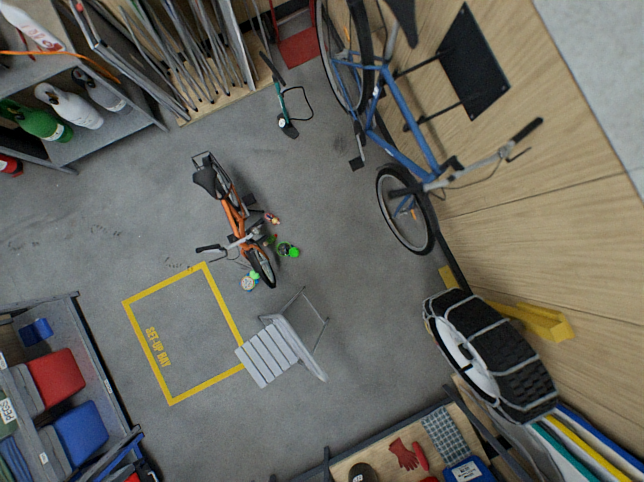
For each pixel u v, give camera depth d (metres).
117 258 1.864
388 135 1.830
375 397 1.832
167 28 1.650
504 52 0.813
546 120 0.790
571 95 0.701
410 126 0.934
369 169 1.903
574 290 0.985
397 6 0.695
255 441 1.815
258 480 1.804
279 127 1.913
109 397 1.719
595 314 0.950
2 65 1.155
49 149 1.739
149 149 1.900
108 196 1.883
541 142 0.835
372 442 1.664
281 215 1.884
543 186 0.901
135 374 1.830
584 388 1.189
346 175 1.900
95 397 1.705
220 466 1.806
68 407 1.702
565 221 0.886
